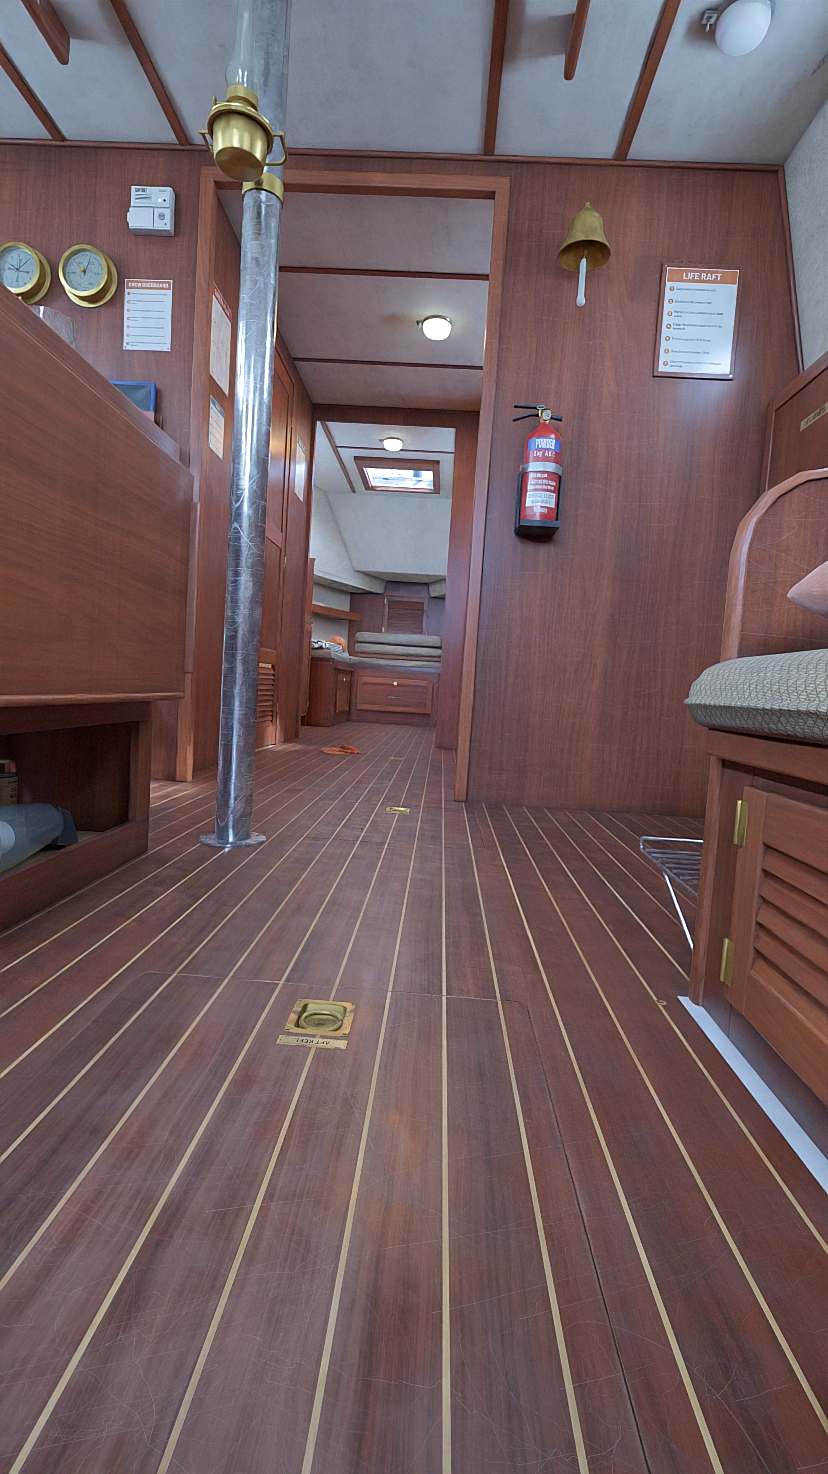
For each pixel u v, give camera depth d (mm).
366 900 1131
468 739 2167
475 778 2186
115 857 1212
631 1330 389
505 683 2163
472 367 3401
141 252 2125
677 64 1725
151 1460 310
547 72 1770
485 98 1860
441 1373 358
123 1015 706
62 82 1896
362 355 3362
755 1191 508
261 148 1226
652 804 2168
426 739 4713
